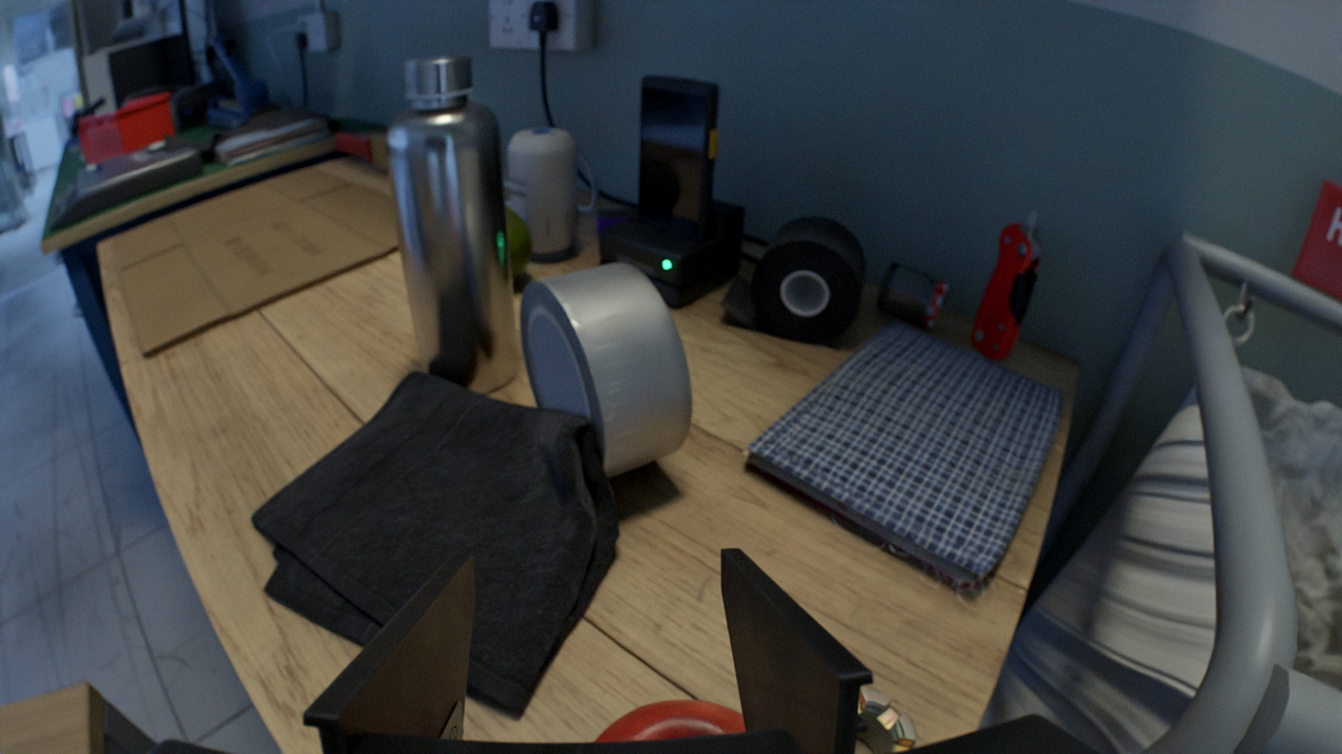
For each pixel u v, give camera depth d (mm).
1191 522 303
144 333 438
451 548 274
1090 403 486
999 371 418
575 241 640
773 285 465
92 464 1223
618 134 724
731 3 558
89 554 980
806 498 336
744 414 401
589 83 719
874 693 203
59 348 1694
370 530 278
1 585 820
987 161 471
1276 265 329
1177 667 228
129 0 2463
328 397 393
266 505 294
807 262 446
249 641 227
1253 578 104
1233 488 136
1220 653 99
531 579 262
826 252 437
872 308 539
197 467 319
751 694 105
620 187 758
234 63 1089
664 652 251
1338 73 238
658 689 235
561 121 776
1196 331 230
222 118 1145
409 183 323
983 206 489
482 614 244
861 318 521
